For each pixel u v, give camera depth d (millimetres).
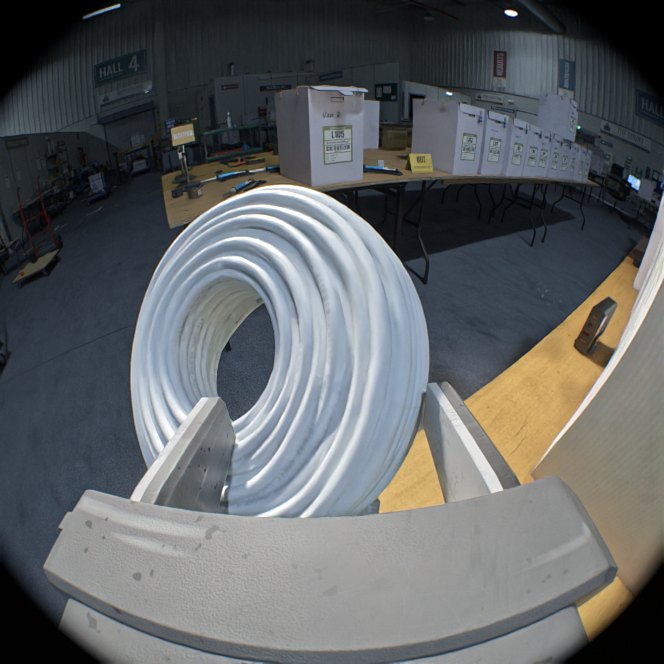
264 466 103
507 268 2133
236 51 10024
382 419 90
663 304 119
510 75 9573
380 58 13288
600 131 7315
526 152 1655
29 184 3998
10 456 858
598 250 2655
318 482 88
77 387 1267
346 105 1006
